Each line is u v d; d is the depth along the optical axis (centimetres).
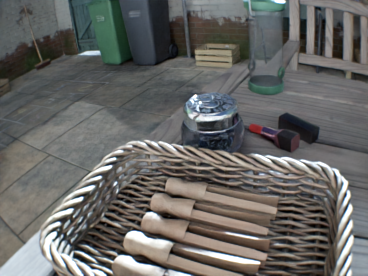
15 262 21.7
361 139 34.0
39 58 445.6
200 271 18.5
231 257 19.3
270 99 47.7
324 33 258.4
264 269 19.8
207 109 31.2
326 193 23.0
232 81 57.1
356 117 39.4
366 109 41.4
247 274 19.6
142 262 21.5
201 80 269.5
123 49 351.3
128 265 18.8
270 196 24.2
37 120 233.7
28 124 229.0
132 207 27.5
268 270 19.4
